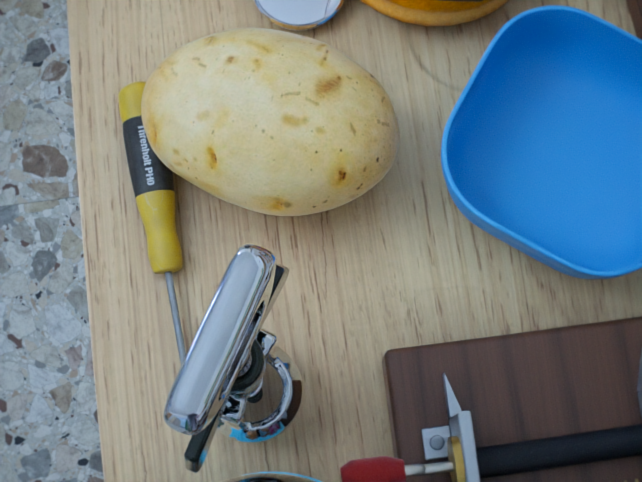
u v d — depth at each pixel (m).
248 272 0.313
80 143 0.499
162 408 0.474
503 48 0.480
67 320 1.248
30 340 1.243
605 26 0.465
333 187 0.445
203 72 0.443
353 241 0.490
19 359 1.239
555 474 0.448
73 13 0.512
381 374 0.478
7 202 1.277
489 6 0.494
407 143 0.500
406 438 0.451
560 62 0.496
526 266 0.488
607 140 0.495
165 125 0.448
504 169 0.492
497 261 0.489
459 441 0.426
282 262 0.488
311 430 0.473
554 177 0.492
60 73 1.311
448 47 0.510
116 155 0.498
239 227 0.491
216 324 0.310
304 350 0.480
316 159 0.437
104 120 0.501
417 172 0.497
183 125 0.443
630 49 0.470
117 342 0.480
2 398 1.229
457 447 0.423
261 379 0.393
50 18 1.326
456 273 0.487
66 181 1.283
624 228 0.483
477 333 0.482
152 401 0.475
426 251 0.489
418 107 0.503
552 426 0.452
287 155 0.435
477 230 0.492
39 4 1.330
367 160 0.445
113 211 0.492
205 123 0.438
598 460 0.441
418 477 0.447
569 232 0.486
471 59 0.509
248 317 0.312
